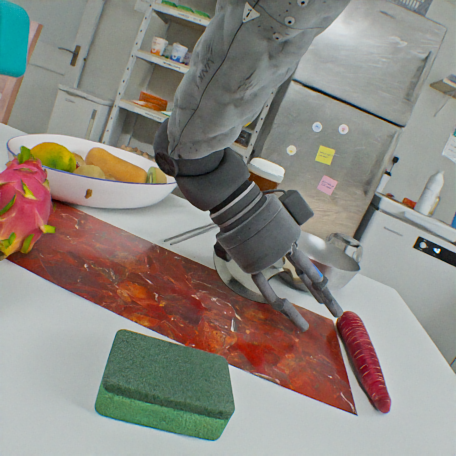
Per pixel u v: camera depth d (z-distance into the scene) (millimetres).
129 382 235
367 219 1864
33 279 352
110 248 482
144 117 2578
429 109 2255
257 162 710
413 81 1606
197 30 2382
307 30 218
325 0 191
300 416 312
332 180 1774
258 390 327
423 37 1551
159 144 372
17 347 262
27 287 336
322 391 357
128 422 241
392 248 1814
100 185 537
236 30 223
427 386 445
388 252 1822
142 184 584
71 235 472
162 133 370
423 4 1674
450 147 2279
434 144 2300
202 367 279
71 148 726
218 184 380
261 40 224
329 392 360
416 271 1819
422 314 1863
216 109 289
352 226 1810
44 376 248
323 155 1754
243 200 380
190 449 239
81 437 215
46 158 523
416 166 2353
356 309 618
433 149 2308
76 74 2441
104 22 2464
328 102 1695
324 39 1631
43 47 2439
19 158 375
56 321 309
